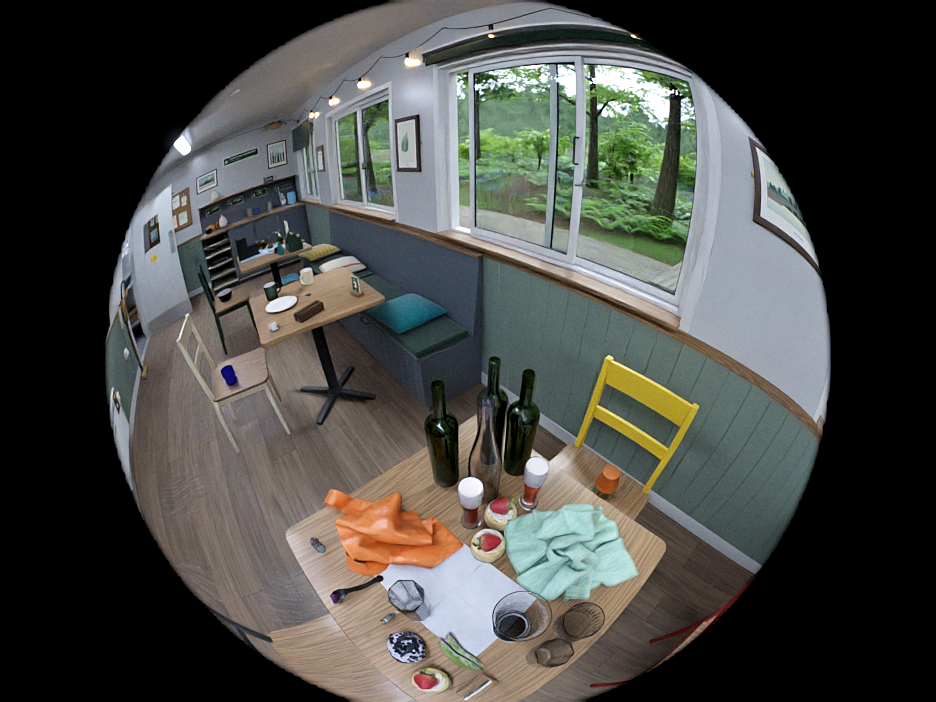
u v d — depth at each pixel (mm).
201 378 1410
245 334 2951
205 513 1335
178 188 2959
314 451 1819
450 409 2125
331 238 3576
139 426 1756
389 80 1742
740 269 809
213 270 4111
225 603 883
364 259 2982
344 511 756
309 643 612
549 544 659
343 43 1275
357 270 2821
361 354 2630
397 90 1736
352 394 2182
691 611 885
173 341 2915
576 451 1272
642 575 583
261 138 3618
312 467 1722
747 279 799
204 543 1165
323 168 3196
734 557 1031
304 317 1559
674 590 1038
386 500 719
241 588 1021
